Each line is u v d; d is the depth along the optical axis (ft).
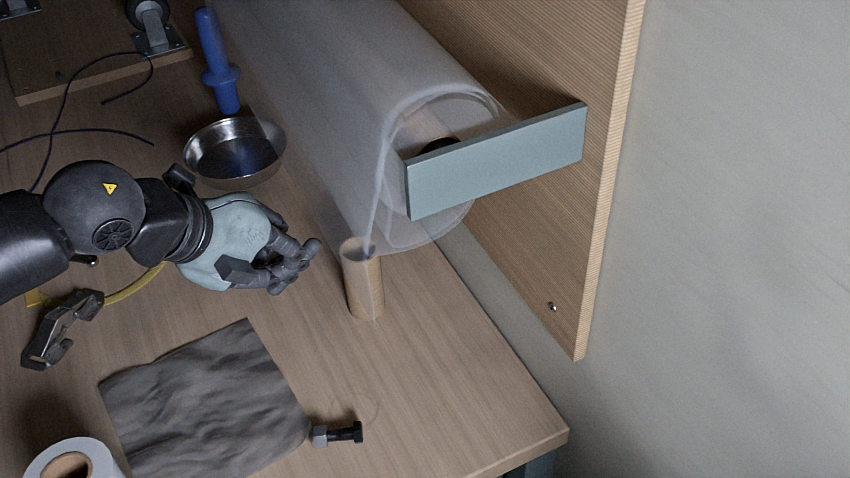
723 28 1.407
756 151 1.437
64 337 3.036
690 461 2.041
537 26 1.896
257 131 3.866
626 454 2.380
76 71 4.359
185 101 4.209
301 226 3.454
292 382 2.845
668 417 2.068
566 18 1.768
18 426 2.748
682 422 2.011
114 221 1.854
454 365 2.876
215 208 2.202
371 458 2.609
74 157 3.878
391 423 2.705
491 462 2.584
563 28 1.793
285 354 2.939
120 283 3.238
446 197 1.782
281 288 2.544
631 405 2.239
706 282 1.713
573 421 2.673
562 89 1.890
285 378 2.859
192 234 2.097
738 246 1.574
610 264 2.073
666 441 2.123
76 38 4.631
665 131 1.663
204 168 3.714
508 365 2.868
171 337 3.018
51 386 2.869
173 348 2.979
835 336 1.414
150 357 2.951
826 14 1.200
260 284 2.446
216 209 2.201
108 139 3.979
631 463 2.369
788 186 1.394
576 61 1.791
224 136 3.860
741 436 1.791
